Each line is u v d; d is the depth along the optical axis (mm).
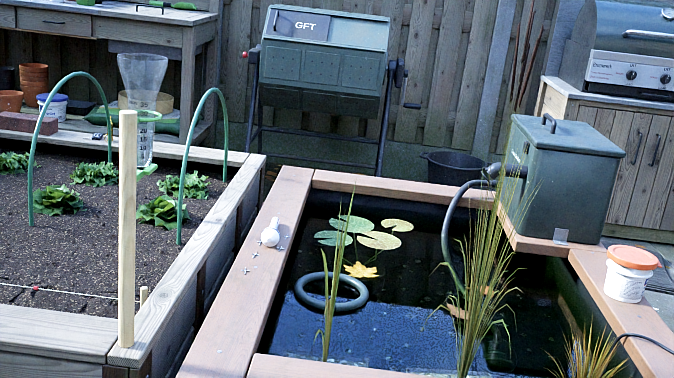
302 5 3997
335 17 3468
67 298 1449
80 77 4226
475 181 2274
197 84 4189
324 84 3441
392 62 3616
